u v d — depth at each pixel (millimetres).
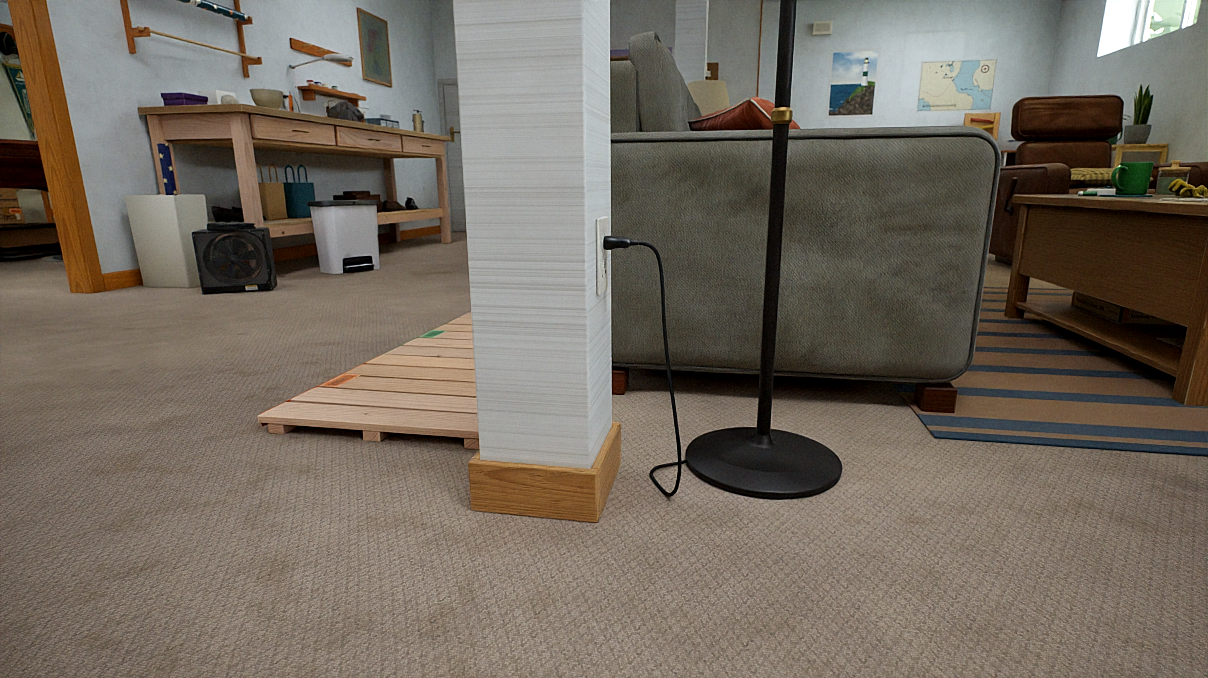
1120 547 885
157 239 3106
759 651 692
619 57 5742
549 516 967
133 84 3183
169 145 3288
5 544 906
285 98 4249
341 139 3904
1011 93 6222
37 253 4426
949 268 1298
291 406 1354
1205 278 1384
